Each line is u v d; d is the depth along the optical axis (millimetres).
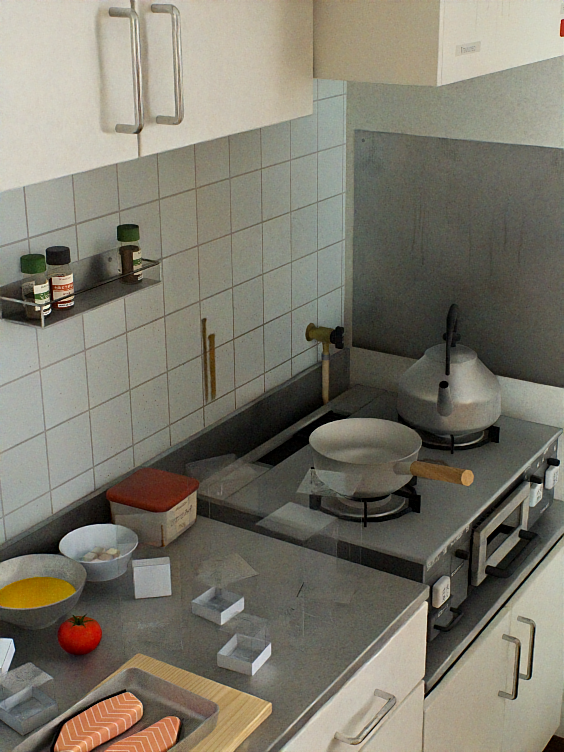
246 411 2217
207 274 2055
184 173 1945
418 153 2301
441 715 1875
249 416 2229
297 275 2316
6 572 1681
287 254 2270
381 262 2421
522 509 2106
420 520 1904
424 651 1759
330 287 2439
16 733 1414
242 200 2105
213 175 2016
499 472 2069
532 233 2222
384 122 2324
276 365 2311
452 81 1520
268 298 2240
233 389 2195
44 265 1618
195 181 1975
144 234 1886
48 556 1700
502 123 2192
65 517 1823
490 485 2021
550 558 2250
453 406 2119
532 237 2224
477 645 1979
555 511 2316
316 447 1977
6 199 1615
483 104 2201
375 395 2416
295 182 2246
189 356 2054
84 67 1196
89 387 1840
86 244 1772
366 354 2515
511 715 2205
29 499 1769
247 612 1662
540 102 2140
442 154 2273
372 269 2438
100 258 1800
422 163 2303
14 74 1117
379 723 1662
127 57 1249
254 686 1499
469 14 1527
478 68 1582
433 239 2340
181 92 1283
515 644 2143
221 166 2031
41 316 1601
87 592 1716
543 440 2197
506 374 2343
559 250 2203
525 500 2107
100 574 1736
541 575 2202
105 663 1548
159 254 1929
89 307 1688
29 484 1763
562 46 1837
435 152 2280
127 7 1235
